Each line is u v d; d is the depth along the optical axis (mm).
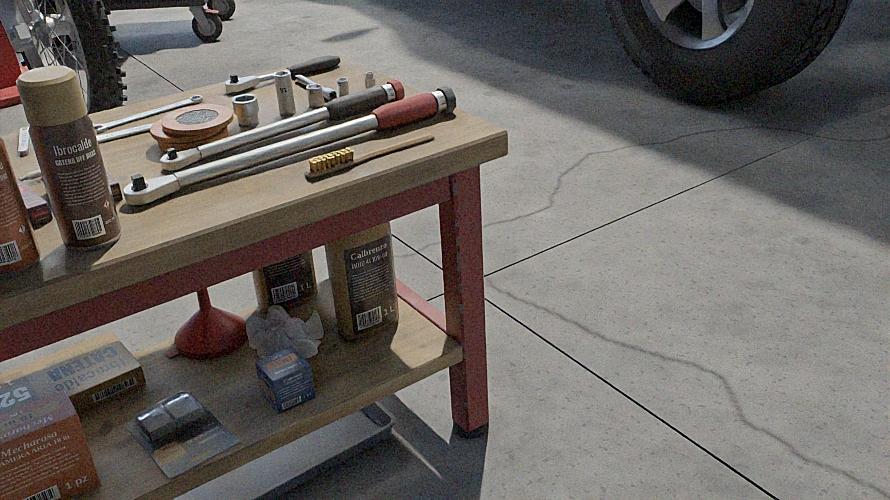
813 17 2438
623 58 3274
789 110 2754
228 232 1064
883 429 1506
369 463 1493
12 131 2923
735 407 1571
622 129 2692
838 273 1934
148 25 3994
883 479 1408
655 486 1417
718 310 1833
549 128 2728
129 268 1008
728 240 2080
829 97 2830
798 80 2978
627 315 1834
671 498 1393
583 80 3089
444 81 3153
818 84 2936
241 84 1453
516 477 1448
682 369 1671
